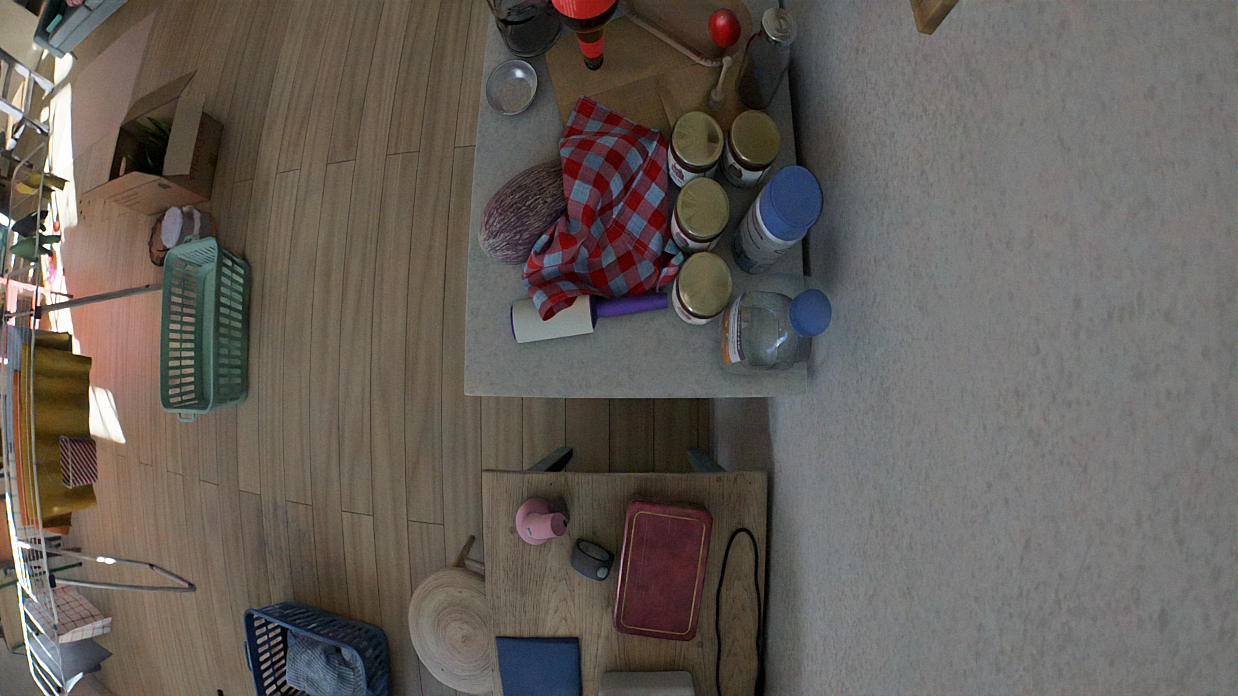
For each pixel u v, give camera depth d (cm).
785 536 78.0
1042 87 21.4
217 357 141.5
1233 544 7.8
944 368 35.3
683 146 59.5
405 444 159.6
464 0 173.0
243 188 168.2
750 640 82.6
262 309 163.8
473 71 170.1
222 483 158.3
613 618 77.0
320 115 170.0
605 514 84.8
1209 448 10.2
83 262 167.9
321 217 166.4
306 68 172.1
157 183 138.3
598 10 52.3
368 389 161.1
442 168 167.1
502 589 83.7
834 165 58.1
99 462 158.5
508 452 159.3
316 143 169.0
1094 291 18.9
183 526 156.5
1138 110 14.0
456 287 163.7
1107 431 17.6
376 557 156.4
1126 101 14.7
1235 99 7.3
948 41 31.1
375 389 161.1
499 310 67.0
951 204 33.6
